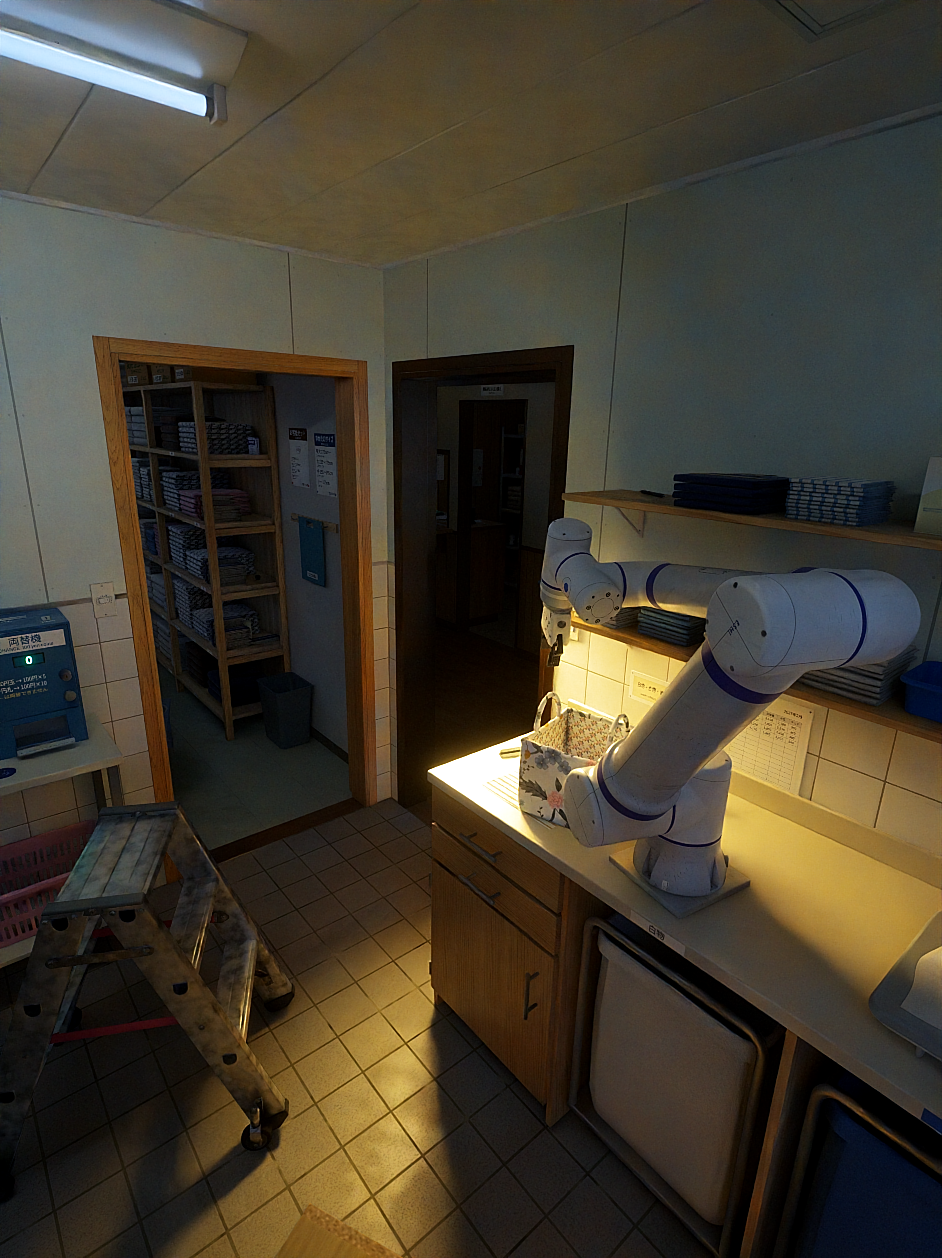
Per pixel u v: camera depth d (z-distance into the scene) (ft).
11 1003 6.993
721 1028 4.400
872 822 5.137
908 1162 3.608
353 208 6.337
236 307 7.663
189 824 6.191
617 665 6.819
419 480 9.347
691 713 3.312
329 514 10.971
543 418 15.761
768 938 4.287
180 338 7.369
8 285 6.321
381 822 10.333
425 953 7.798
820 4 3.125
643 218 5.730
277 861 9.350
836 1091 3.802
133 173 5.580
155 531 14.547
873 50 3.506
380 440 9.282
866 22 3.269
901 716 4.152
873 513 4.304
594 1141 5.794
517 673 16.704
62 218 6.458
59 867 7.659
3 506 6.710
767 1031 5.872
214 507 11.853
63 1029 6.490
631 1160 5.295
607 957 5.122
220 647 12.236
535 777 5.429
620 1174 5.543
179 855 6.221
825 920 4.460
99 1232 5.052
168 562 14.154
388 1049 6.591
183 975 5.141
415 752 10.550
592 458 6.603
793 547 5.235
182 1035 6.684
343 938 7.991
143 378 13.378
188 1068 6.344
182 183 5.821
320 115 4.427
